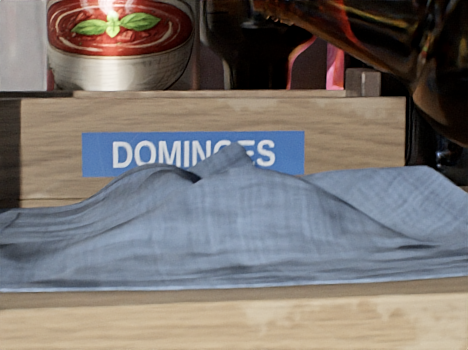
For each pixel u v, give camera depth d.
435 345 0.444
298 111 0.632
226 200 0.497
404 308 0.440
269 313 0.431
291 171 0.634
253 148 0.631
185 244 0.484
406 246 0.516
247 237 0.492
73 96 0.675
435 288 0.451
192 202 0.494
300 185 0.512
